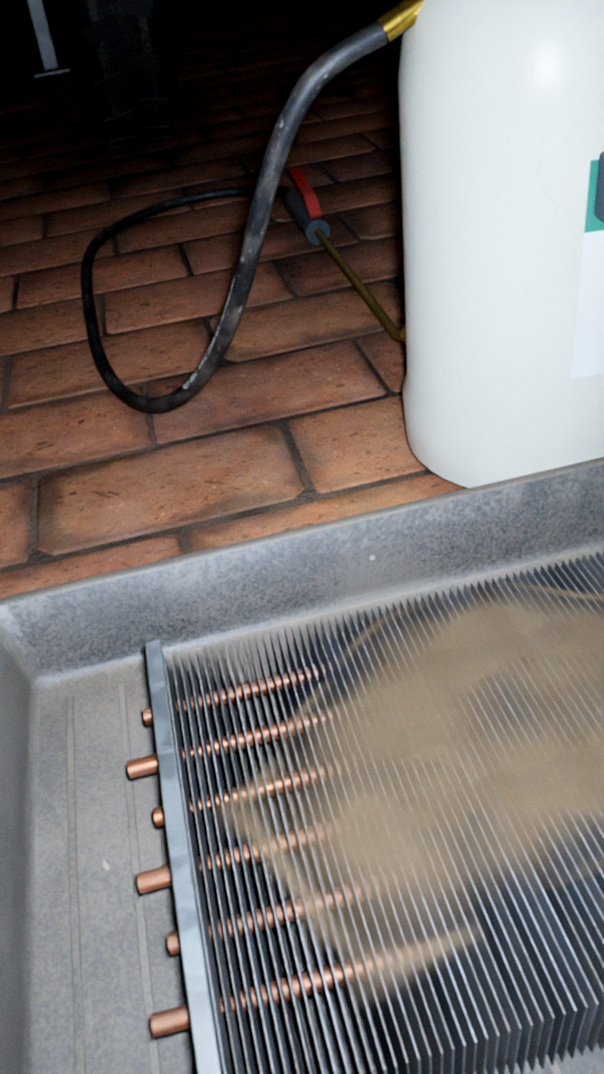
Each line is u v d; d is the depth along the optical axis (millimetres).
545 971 292
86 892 393
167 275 997
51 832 420
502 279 485
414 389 594
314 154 1320
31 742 459
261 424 713
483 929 319
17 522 640
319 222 1000
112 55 1216
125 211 1204
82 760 453
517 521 517
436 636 420
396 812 347
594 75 412
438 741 372
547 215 456
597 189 441
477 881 329
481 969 300
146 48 1220
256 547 489
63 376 820
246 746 412
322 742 378
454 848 332
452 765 361
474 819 341
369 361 778
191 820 374
